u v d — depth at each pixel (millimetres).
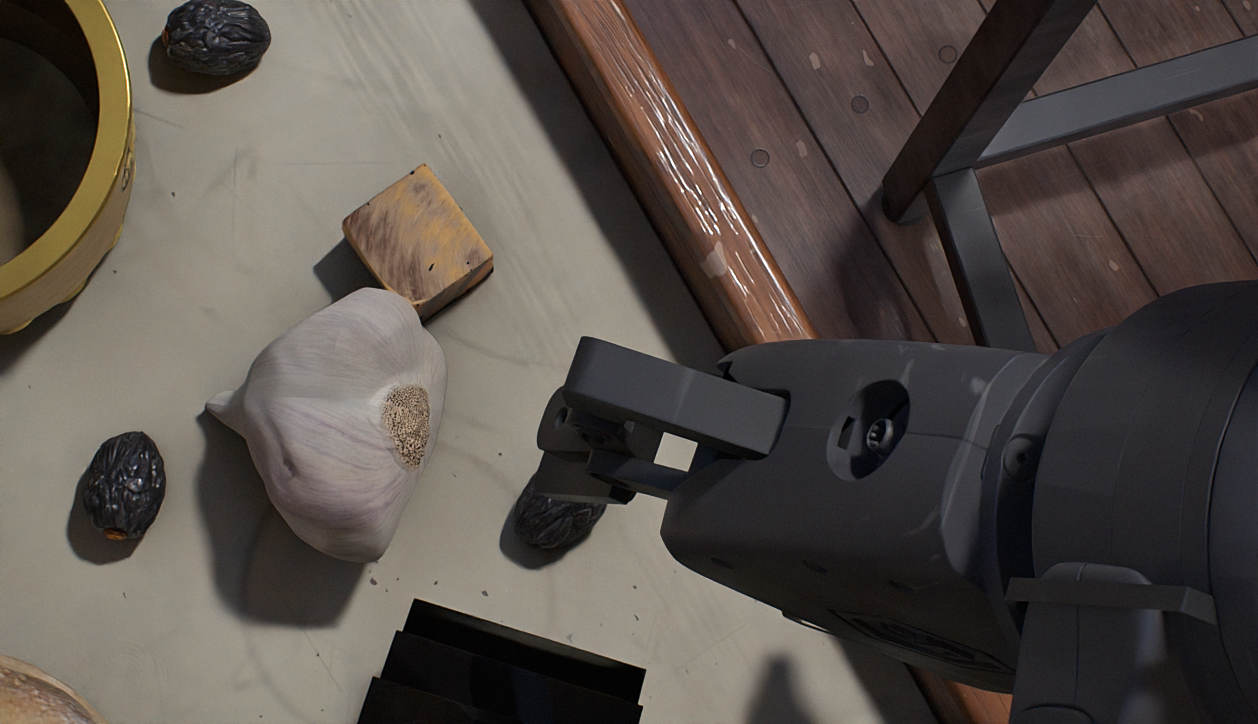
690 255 689
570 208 714
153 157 709
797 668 693
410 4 723
